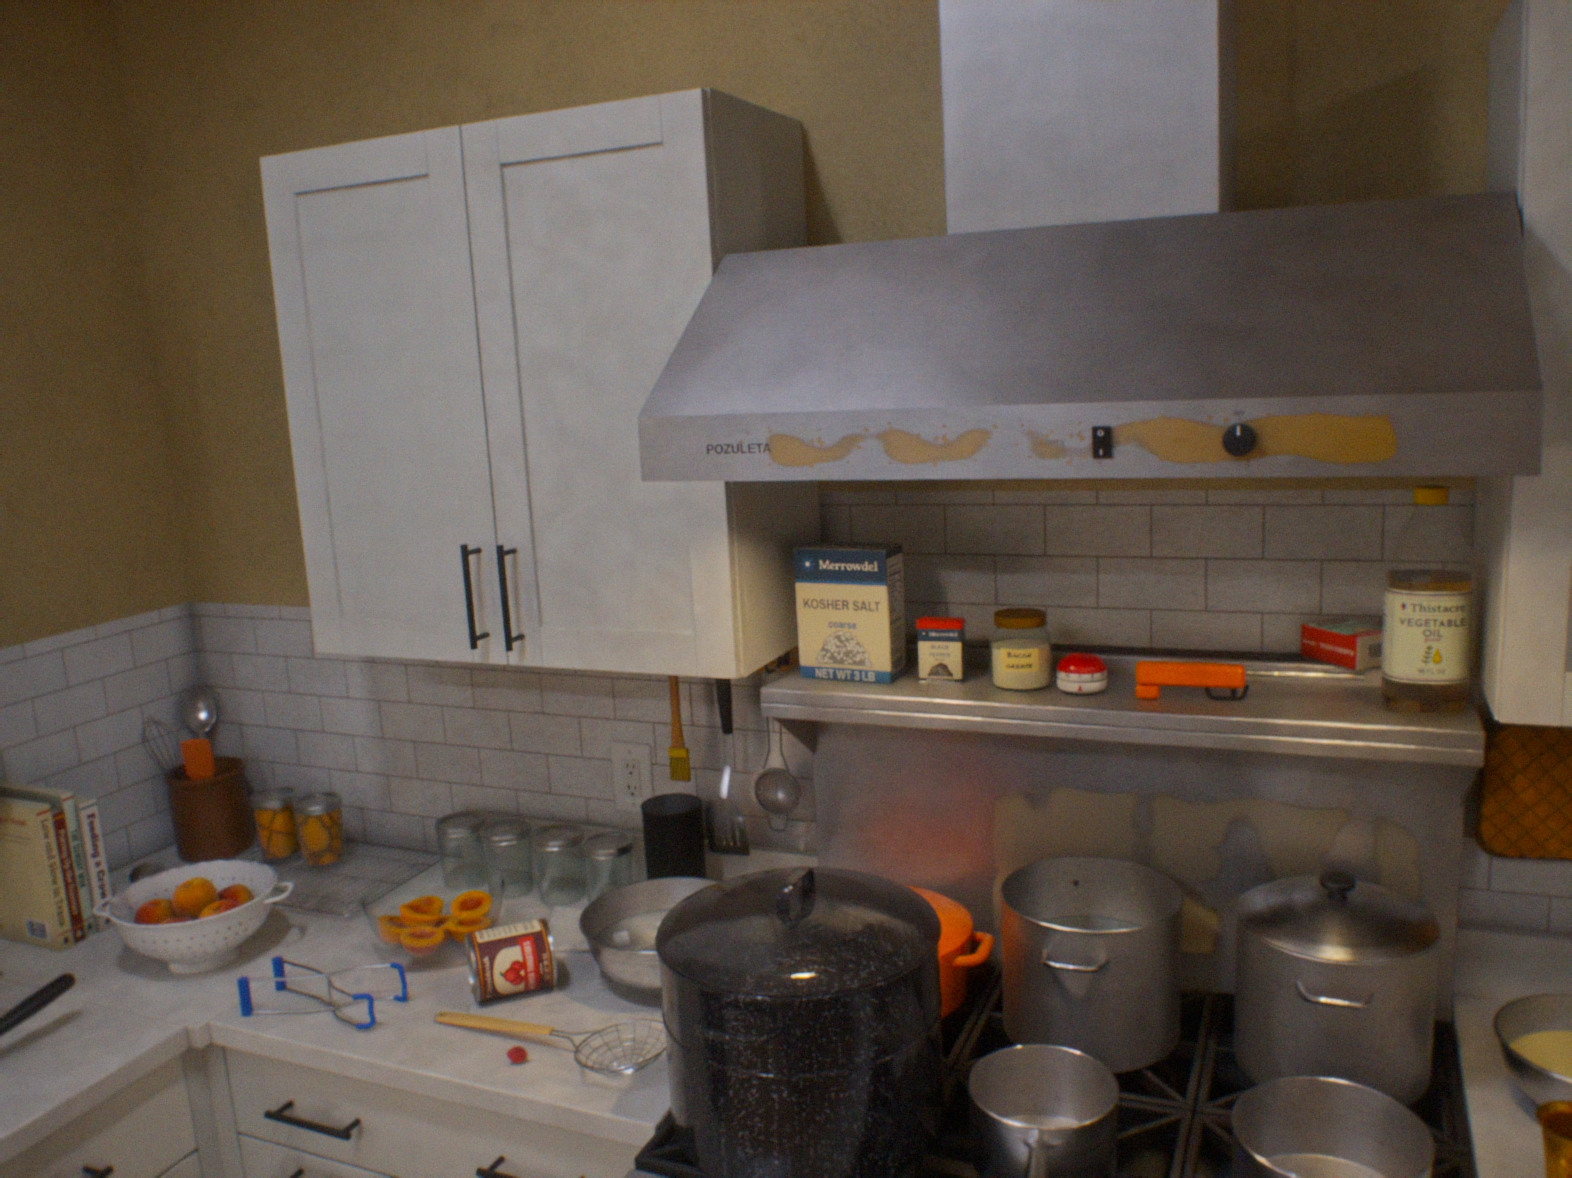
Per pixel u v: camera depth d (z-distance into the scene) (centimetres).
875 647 177.0
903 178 184.7
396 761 245.1
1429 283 123.1
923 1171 162.3
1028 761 183.8
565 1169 164.4
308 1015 185.3
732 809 206.1
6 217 220.7
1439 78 155.2
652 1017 180.3
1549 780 159.2
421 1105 172.8
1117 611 184.0
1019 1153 135.6
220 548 253.6
